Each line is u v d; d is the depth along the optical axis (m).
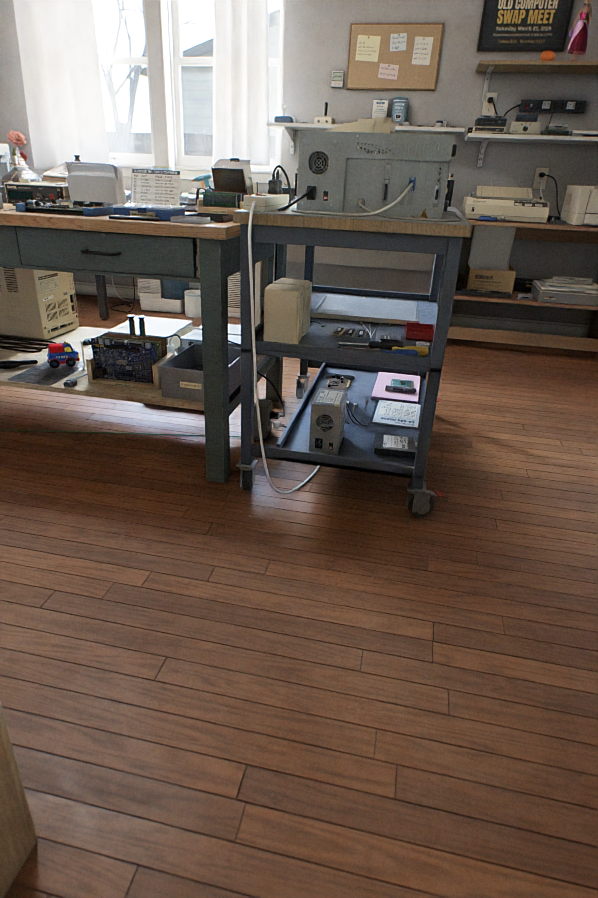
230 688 1.064
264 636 1.187
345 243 1.339
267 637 1.184
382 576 1.381
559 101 3.108
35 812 0.847
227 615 1.238
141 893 0.758
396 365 1.432
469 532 1.569
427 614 1.267
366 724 1.006
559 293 3.061
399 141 1.295
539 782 0.921
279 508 1.642
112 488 1.706
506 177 3.344
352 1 3.144
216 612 1.245
